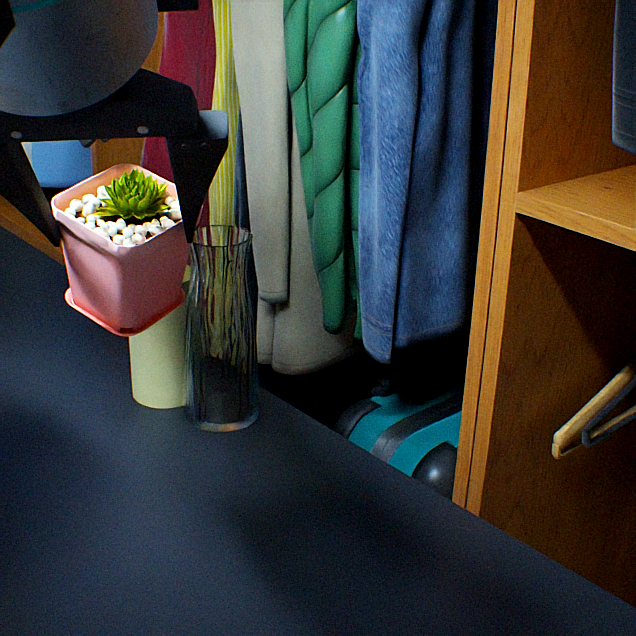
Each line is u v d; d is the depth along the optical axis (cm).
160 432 93.9
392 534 79.3
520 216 78.7
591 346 94.9
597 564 116.4
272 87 107.9
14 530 77.3
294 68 102.6
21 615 67.4
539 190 78.1
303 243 118.9
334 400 149.7
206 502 82.8
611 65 80.9
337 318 112.4
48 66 35.0
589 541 111.9
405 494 85.1
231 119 125.2
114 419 95.9
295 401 142.3
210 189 130.4
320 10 96.9
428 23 93.2
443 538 78.9
